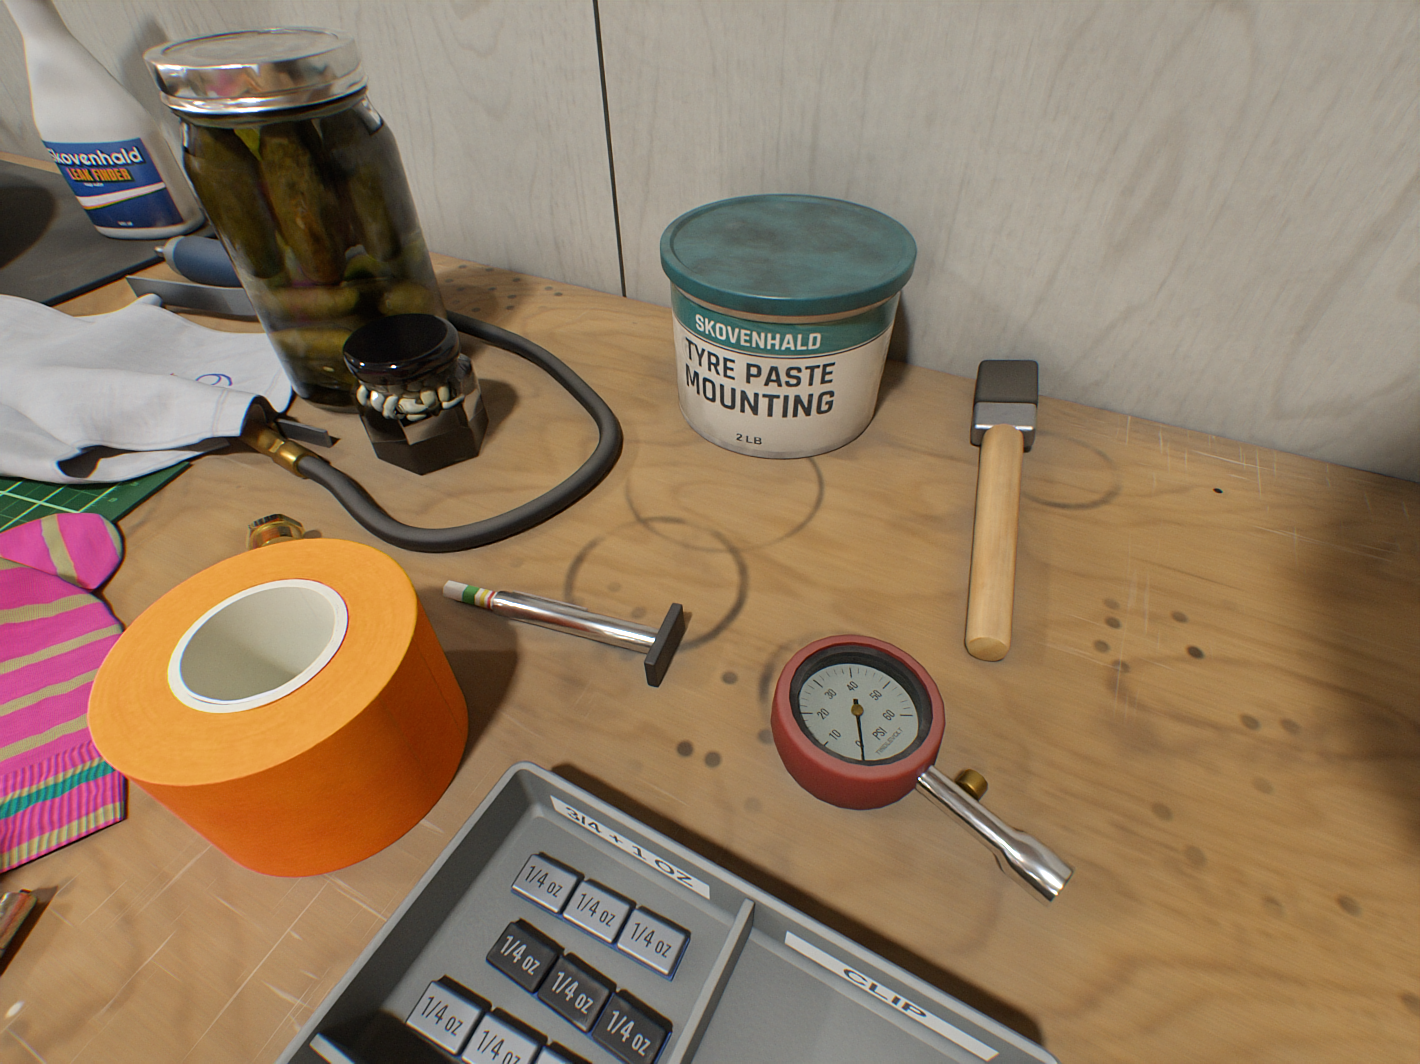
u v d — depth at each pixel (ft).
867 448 1.266
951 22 1.085
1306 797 0.802
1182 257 1.144
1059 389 1.373
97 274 1.760
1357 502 1.153
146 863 0.760
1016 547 1.033
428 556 1.084
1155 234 1.140
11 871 0.756
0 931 0.689
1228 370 1.219
